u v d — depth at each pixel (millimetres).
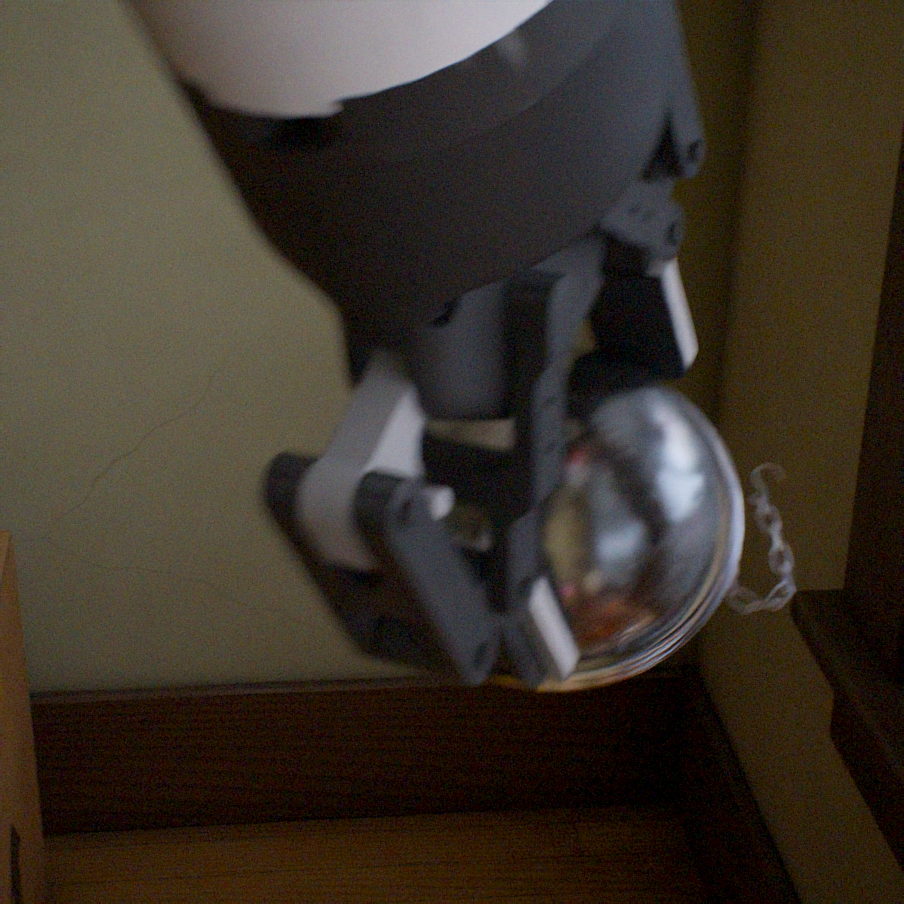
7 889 1351
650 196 320
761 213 1464
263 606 1674
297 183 238
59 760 1704
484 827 1762
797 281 1363
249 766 1730
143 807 1738
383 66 216
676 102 338
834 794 1306
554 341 281
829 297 1283
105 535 1624
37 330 1531
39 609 1650
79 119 1455
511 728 1743
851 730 1212
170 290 1527
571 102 234
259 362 1565
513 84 225
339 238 246
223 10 212
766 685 1488
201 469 1605
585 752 1765
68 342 1538
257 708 1702
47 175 1473
